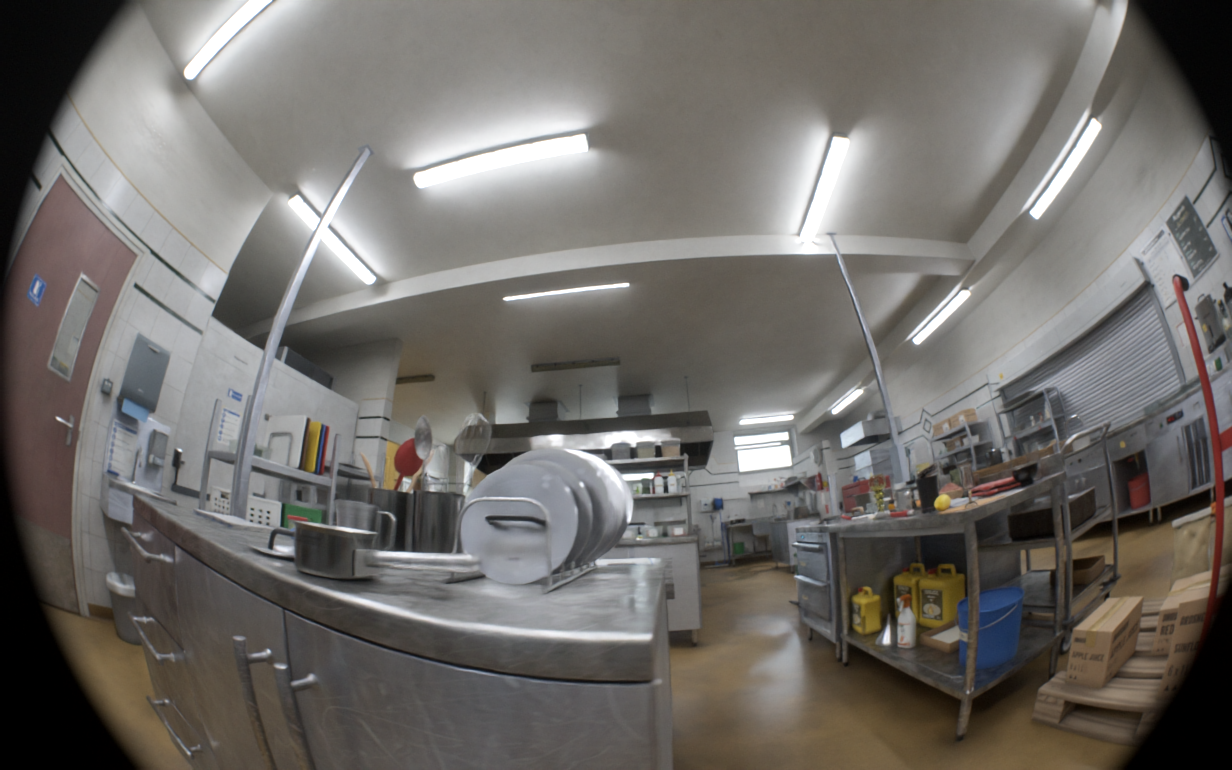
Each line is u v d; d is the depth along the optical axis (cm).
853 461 823.9
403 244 277.2
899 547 179.7
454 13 119.1
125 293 73.8
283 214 212.0
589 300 380.1
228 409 196.7
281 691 17.8
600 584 51.9
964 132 168.1
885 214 261.5
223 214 145.7
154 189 79.9
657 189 251.7
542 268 302.9
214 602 25.7
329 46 110.4
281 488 244.1
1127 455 116.9
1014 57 94.8
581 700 22.9
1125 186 100.8
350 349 422.3
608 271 304.5
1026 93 114.1
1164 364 91.6
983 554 140.9
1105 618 32.0
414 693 23.1
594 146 215.0
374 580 38.5
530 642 24.9
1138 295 118.6
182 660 19.9
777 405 742.6
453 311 379.7
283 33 87.4
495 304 374.9
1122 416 149.6
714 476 873.4
